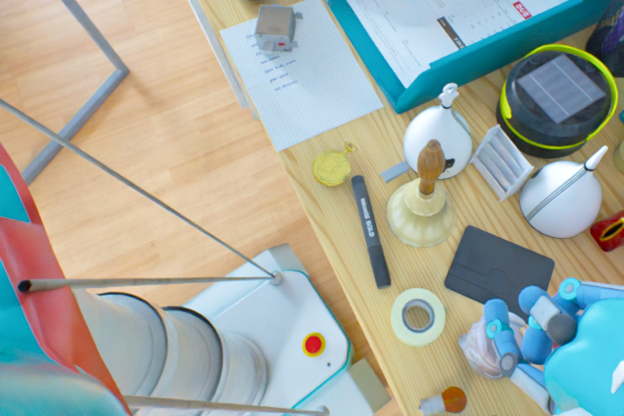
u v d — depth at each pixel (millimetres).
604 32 649
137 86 1500
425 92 586
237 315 970
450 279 511
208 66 1533
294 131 591
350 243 531
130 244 1288
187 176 1371
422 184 460
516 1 670
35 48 1558
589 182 472
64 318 244
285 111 604
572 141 535
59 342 231
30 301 234
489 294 505
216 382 662
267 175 1371
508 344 313
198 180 1366
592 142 584
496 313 333
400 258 524
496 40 567
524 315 496
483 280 510
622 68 624
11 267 241
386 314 499
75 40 1573
